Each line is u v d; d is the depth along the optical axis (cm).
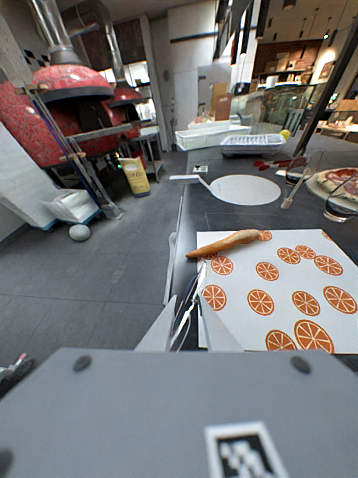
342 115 253.0
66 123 144.1
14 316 110.5
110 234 178.2
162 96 395.9
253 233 26.8
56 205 161.1
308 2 263.3
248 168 59.8
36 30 204.8
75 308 111.2
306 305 19.1
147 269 132.5
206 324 9.9
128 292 117.2
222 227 33.1
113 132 161.3
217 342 8.0
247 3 114.2
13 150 138.6
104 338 93.8
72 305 113.4
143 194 243.3
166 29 297.2
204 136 92.6
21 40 186.7
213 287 22.5
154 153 344.1
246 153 69.6
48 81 111.4
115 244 163.2
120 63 236.4
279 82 548.4
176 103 383.0
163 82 371.8
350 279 20.9
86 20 196.1
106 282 126.5
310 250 25.7
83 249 162.7
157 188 268.6
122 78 250.3
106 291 119.9
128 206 228.0
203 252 26.0
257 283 22.2
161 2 238.6
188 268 25.7
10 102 121.1
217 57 253.4
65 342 93.8
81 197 170.5
